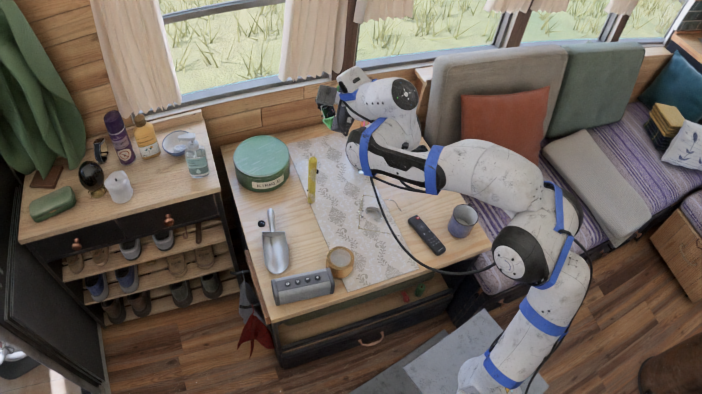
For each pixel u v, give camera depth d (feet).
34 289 3.770
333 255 4.326
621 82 6.089
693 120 6.535
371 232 4.538
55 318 4.097
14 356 4.553
